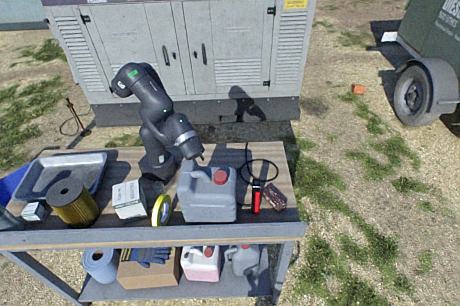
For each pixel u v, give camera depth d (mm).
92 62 2307
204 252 1428
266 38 2184
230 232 969
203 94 2549
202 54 2220
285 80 2466
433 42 2528
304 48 2248
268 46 2231
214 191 885
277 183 1170
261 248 1685
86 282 1580
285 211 1072
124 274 1439
